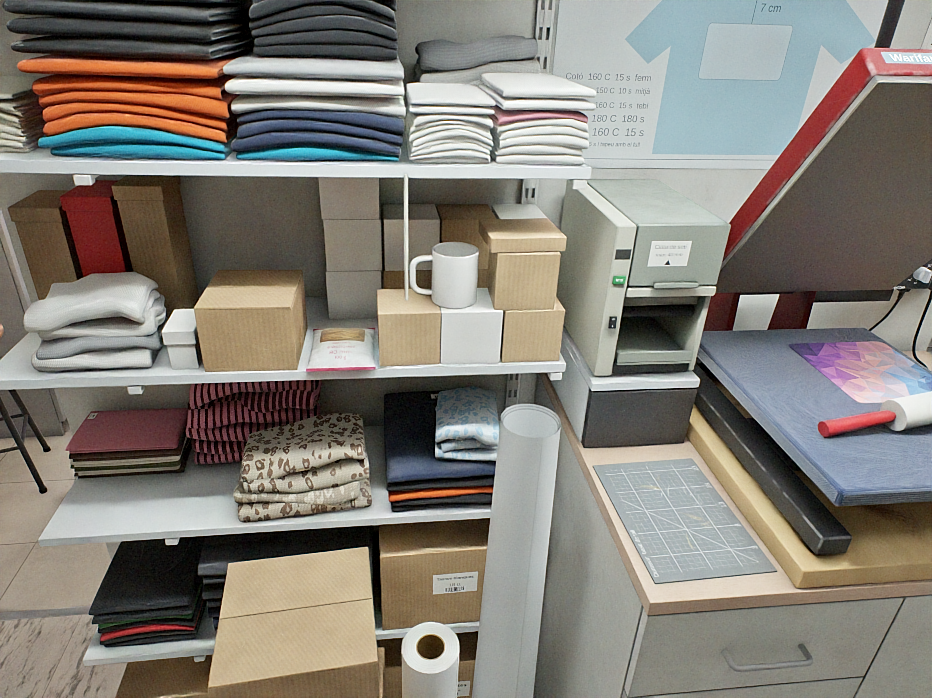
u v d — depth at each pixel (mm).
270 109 928
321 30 928
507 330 1139
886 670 1086
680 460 1224
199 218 1305
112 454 1355
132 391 1092
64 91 886
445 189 1339
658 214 1113
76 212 1139
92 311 1039
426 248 1258
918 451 981
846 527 1030
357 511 1315
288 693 1070
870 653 1057
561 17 1210
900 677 1101
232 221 1316
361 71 911
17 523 2276
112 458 1358
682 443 1278
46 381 1068
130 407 1491
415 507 1313
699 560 1002
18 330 2482
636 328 1304
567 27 1220
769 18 1258
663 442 1266
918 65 826
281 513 1271
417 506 1313
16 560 2130
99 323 1070
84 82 878
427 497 1298
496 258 1089
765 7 1247
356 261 1253
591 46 1241
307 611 1157
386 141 966
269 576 1223
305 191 1305
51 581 2060
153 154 931
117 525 1258
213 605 1365
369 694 1113
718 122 1342
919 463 955
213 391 1340
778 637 1007
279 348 1097
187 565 1465
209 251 1340
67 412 1477
